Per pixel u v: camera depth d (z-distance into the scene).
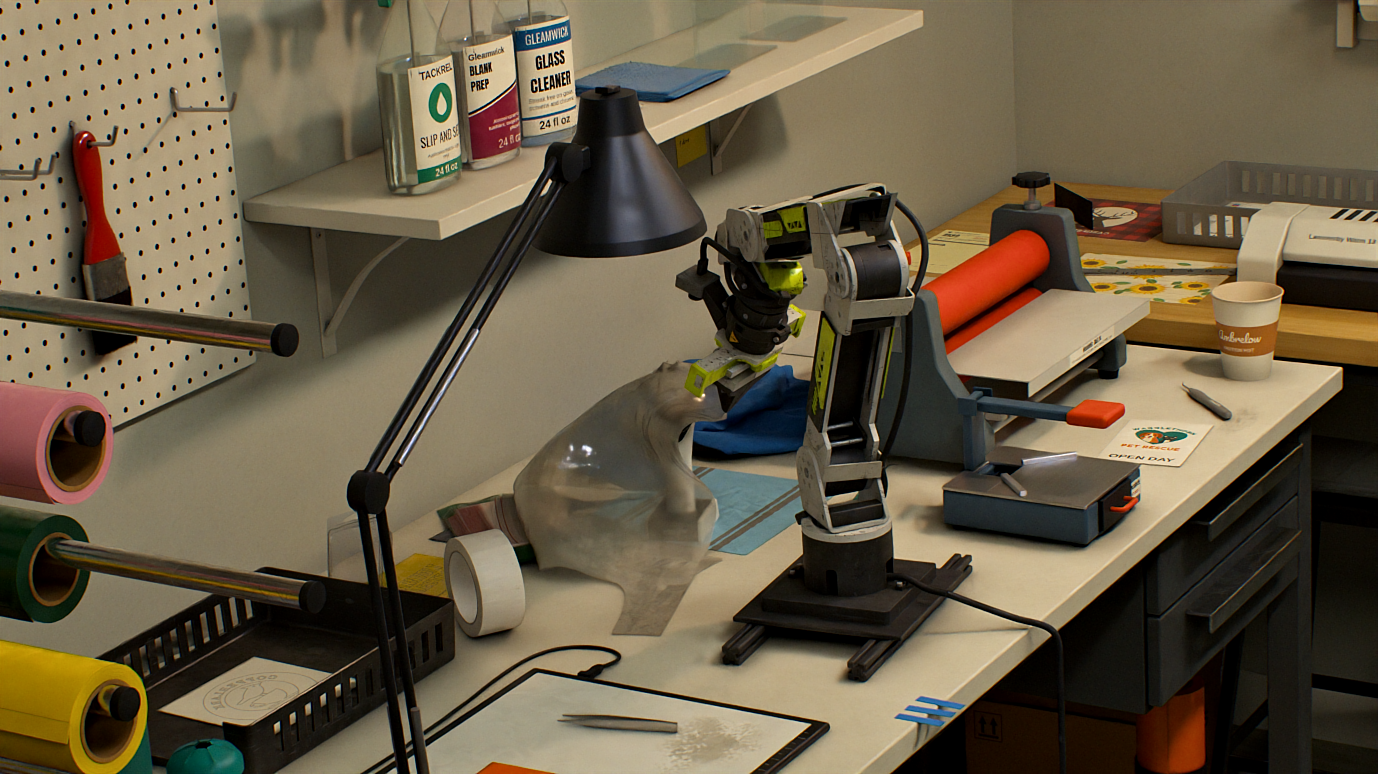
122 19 3.066
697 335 4.143
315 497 3.457
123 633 3.202
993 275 3.774
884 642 3.097
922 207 4.677
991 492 3.401
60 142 3.009
